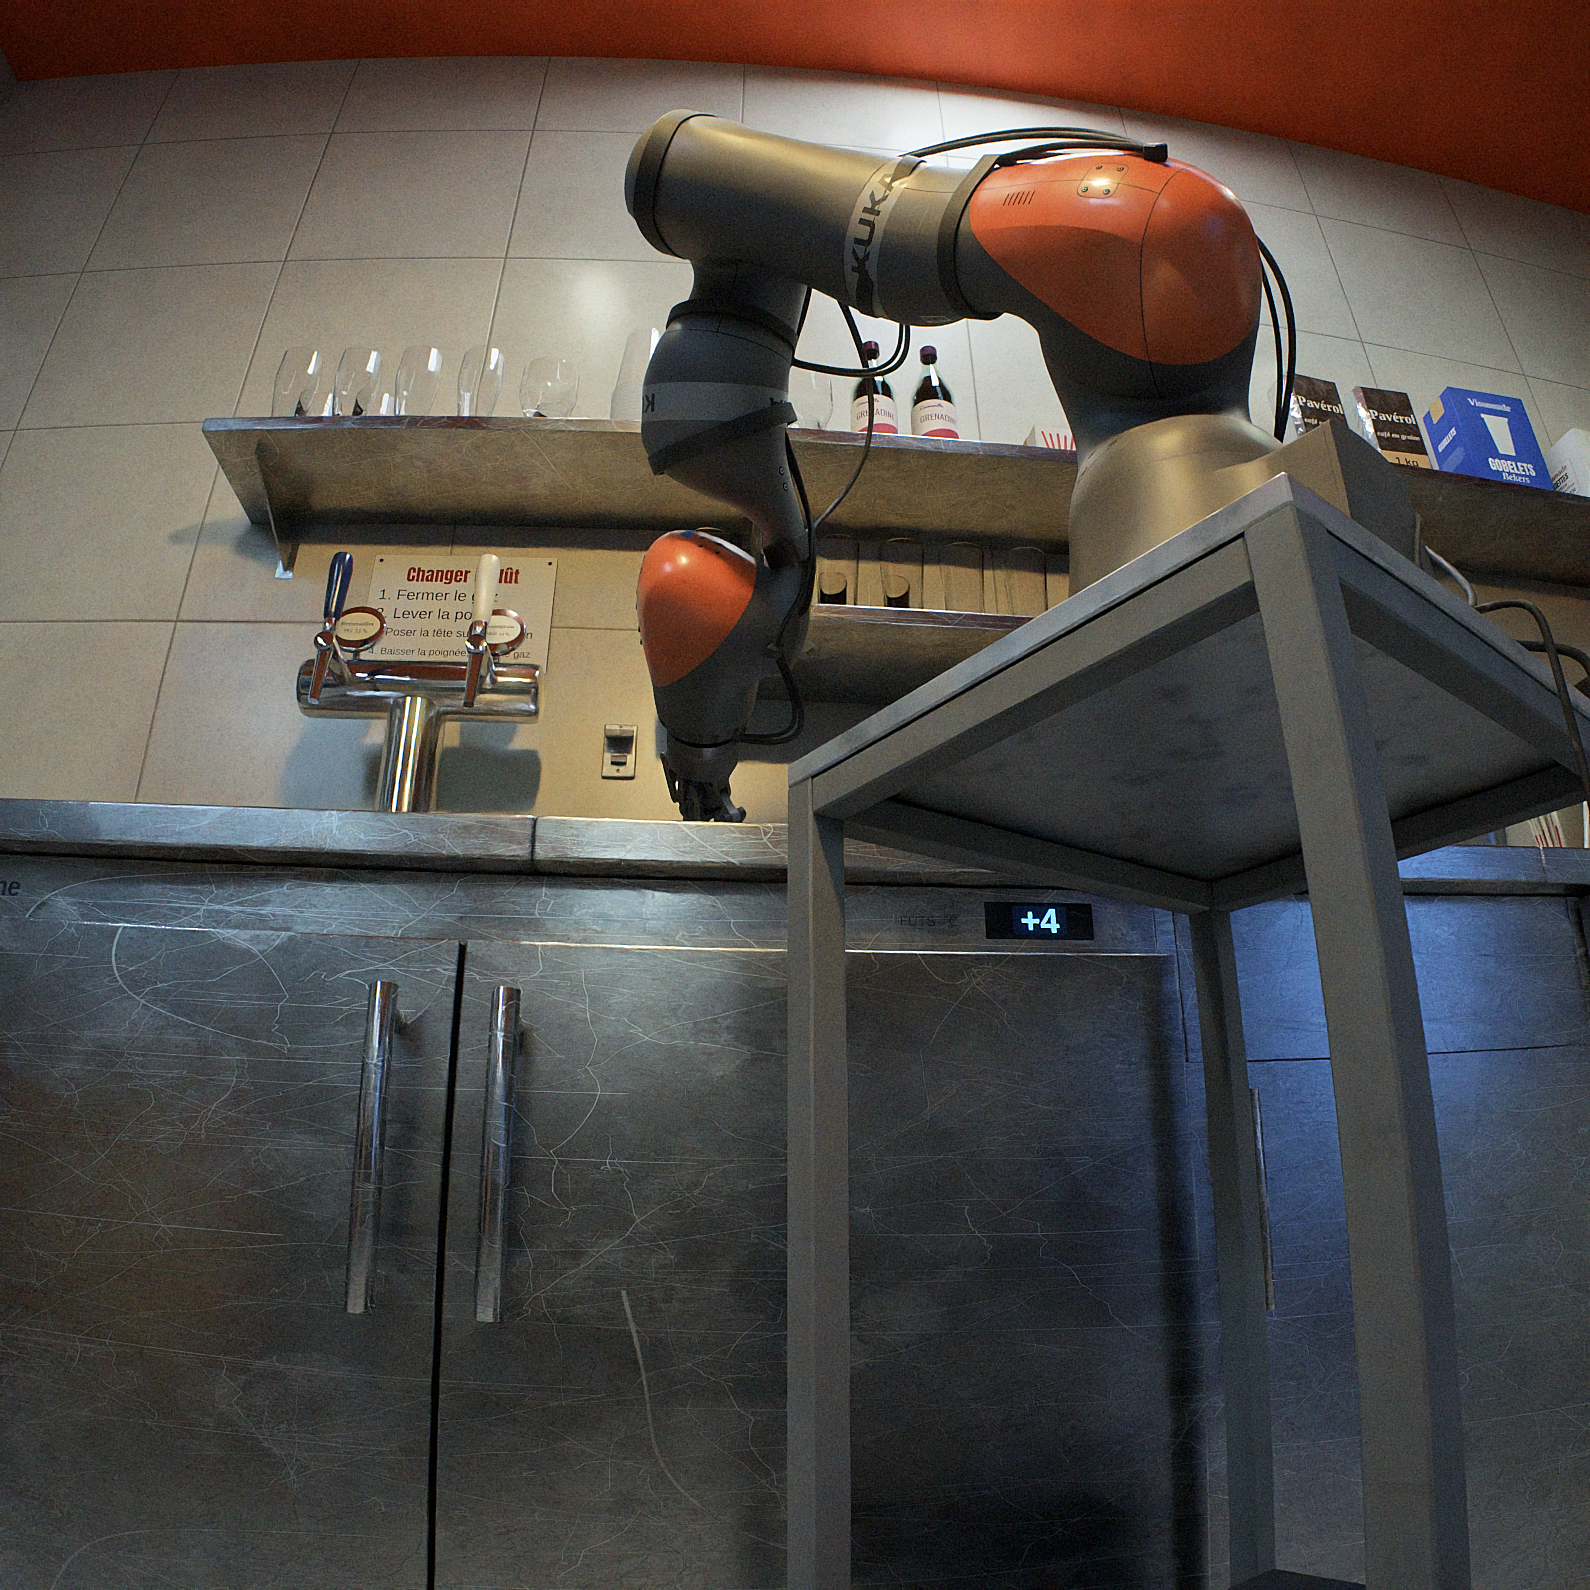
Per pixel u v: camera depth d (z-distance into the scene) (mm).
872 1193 847
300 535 1743
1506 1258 888
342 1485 730
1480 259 2336
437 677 1471
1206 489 640
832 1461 551
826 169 845
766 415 972
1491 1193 908
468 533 1776
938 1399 795
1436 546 1889
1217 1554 784
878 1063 884
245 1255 782
